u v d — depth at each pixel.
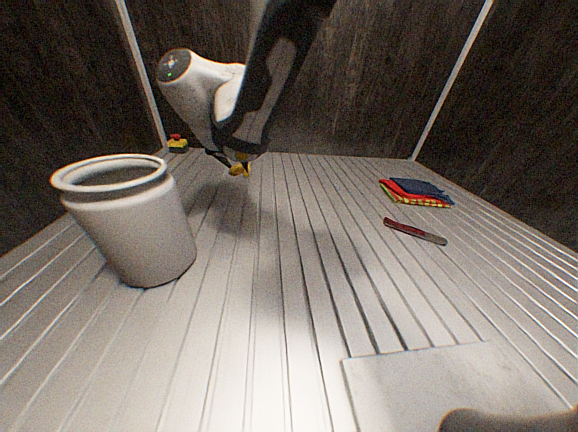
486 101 0.806
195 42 0.762
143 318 0.311
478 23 0.821
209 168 0.812
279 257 0.452
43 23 0.447
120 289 0.346
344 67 0.873
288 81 0.240
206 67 0.303
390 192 0.751
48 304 0.314
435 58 0.896
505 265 0.496
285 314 0.338
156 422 0.222
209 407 0.244
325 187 0.769
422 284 0.420
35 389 0.234
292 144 1.059
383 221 0.595
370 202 0.703
